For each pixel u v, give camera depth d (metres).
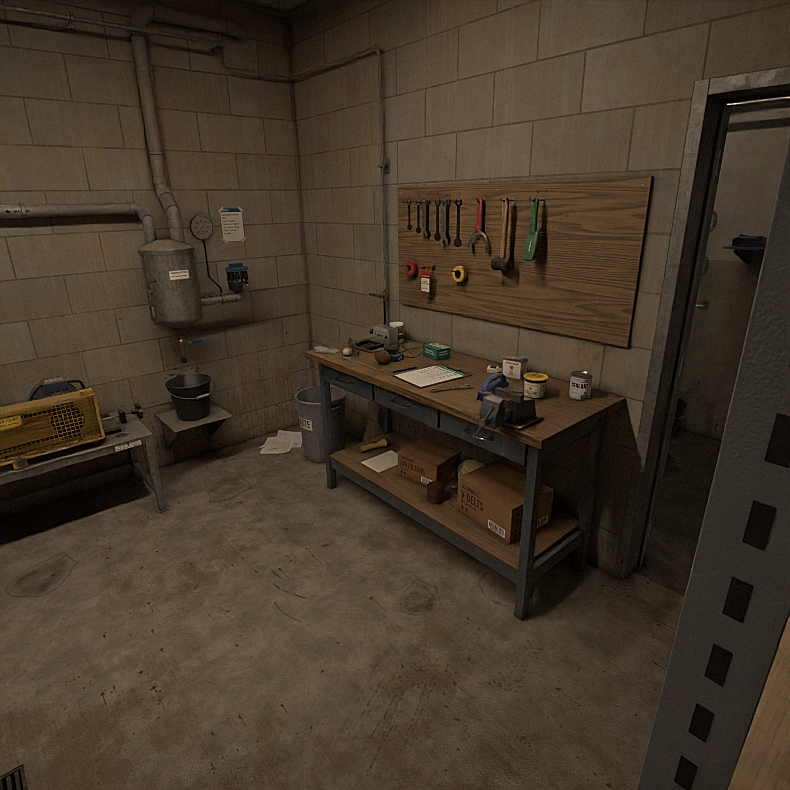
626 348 2.125
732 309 3.524
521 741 1.691
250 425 3.910
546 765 1.615
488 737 1.706
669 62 1.753
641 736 1.696
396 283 3.131
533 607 2.258
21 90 2.540
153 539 2.764
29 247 2.732
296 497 3.146
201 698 1.858
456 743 1.689
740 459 0.203
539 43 2.086
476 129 2.423
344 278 3.532
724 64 1.636
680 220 1.851
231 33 3.028
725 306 3.553
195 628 2.173
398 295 3.144
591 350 2.249
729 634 0.223
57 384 2.680
